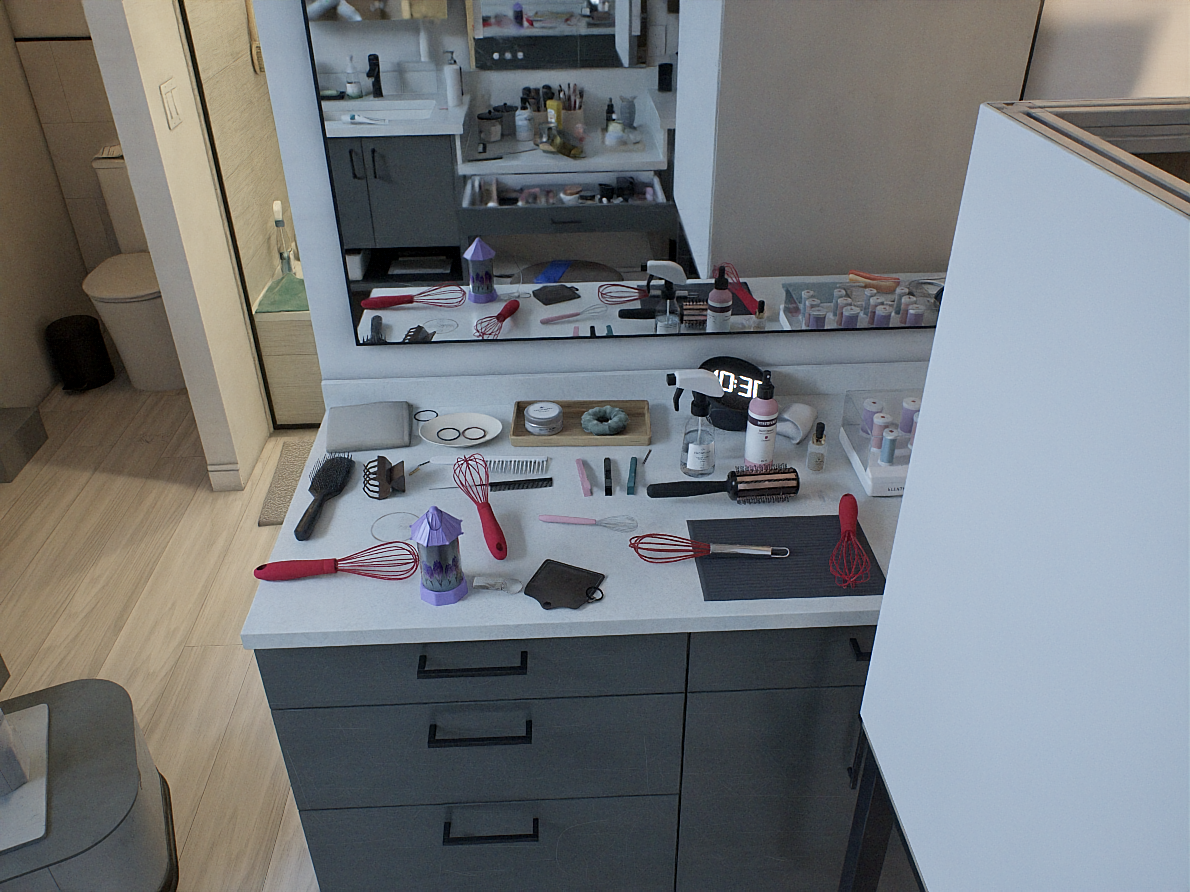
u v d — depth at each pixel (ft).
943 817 3.410
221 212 9.953
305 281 5.746
